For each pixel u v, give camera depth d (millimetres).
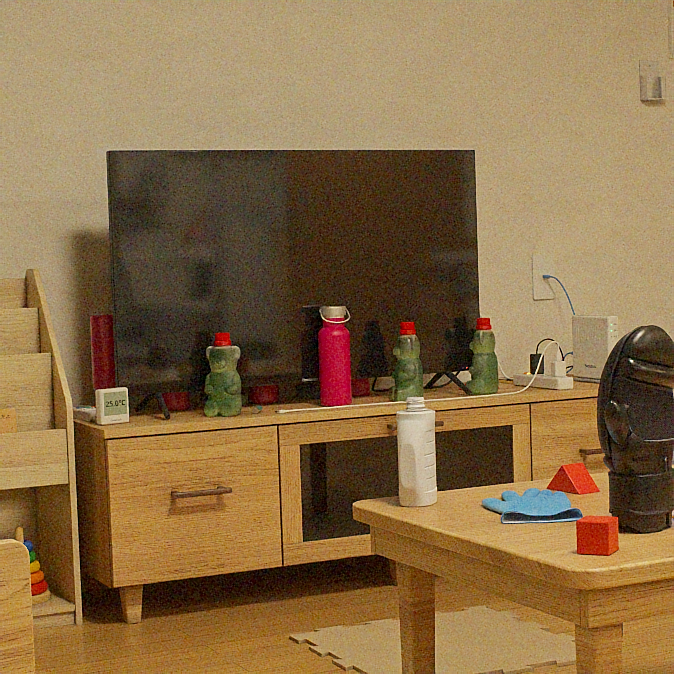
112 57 3542
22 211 3464
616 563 1751
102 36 3529
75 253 3521
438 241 3618
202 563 3226
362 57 3821
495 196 4002
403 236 3577
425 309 3609
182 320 3348
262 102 3708
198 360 3367
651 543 1859
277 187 3434
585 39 4108
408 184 3578
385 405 3423
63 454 3205
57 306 3507
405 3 3868
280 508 3308
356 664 2819
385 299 3563
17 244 3461
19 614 1651
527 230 4049
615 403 1853
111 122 3546
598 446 3655
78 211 3520
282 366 3455
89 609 3367
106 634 3137
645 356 1905
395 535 2170
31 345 3354
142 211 3299
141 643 3055
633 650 2876
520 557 1825
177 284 3340
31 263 3477
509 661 2803
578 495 2234
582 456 3636
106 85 3538
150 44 3580
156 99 3592
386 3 3844
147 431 3157
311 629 3126
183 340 3351
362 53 3820
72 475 3208
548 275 4049
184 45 3617
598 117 4135
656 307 4241
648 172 4213
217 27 3651
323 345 3430
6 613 1643
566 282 4108
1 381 3236
